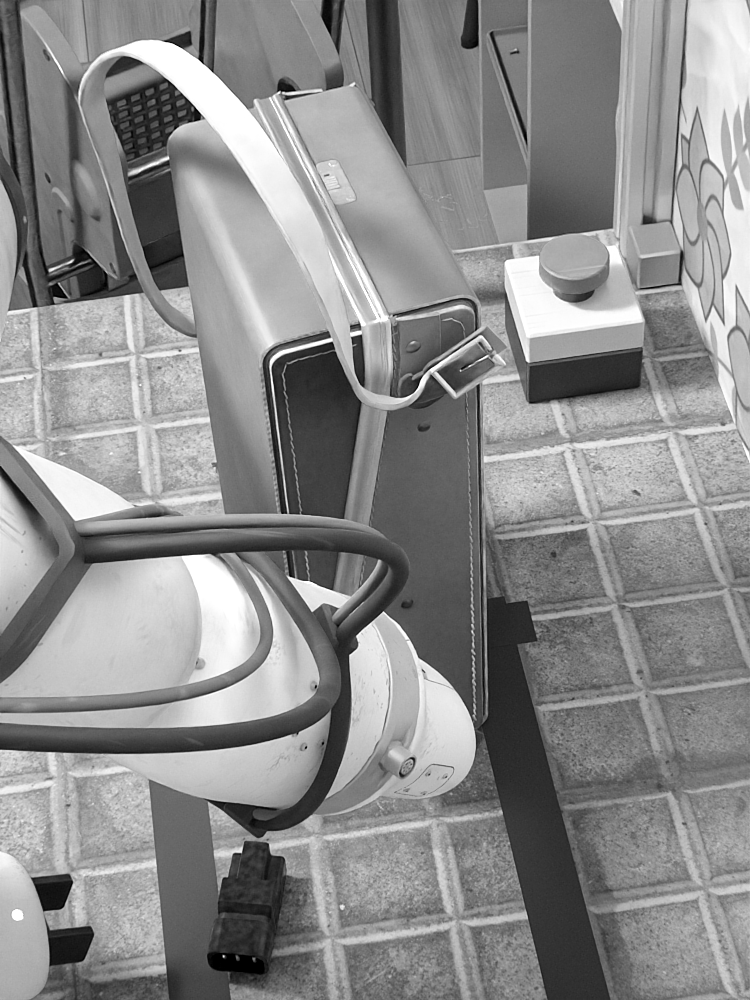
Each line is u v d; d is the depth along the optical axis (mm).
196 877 981
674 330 1224
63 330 1251
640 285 1247
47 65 1742
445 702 731
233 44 1943
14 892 875
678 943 945
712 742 1020
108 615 548
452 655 976
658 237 1241
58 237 1947
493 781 1011
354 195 860
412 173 2731
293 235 764
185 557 653
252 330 814
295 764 648
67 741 470
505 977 937
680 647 1062
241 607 629
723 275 1146
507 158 2596
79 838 1000
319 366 814
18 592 520
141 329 1248
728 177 1105
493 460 1159
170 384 1214
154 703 504
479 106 2823
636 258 1237
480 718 1020
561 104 2183
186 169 884
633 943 946
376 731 678
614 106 2196
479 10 2437
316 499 868
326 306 775
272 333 806
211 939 933
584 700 1042
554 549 1111
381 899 968
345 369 792
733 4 1045
